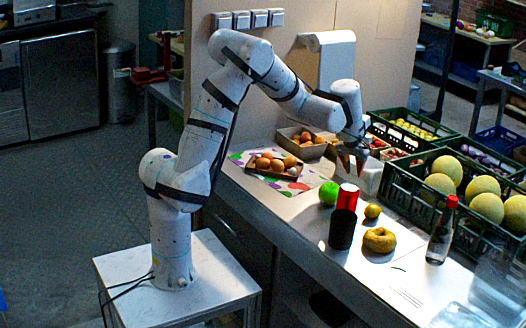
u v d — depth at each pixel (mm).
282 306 1862
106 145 3693
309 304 1732
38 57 3367
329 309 1738
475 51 5538
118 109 3995
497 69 3387
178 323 1406
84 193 3074
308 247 1499
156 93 2281
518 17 4880
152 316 1389
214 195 1990
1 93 3332
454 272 1365
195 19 1755
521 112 4664
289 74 1487
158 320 1377
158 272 1493
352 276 1354
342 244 1439
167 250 1442
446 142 2244
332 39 2033
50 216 2815
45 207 2894
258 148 2021
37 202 2934
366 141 1739
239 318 2213
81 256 2517
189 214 1441
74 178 3230
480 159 2215
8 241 2550
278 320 1889
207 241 1736
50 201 2958
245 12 1812
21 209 2847
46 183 3145
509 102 4911
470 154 2243
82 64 3606
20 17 3171
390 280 1334
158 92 2258
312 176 1840
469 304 1238
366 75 2404
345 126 1629
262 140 2093
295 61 2108
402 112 2634
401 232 1545
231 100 1285
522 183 1996
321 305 1756
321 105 1555
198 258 1649
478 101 3378
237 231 1843
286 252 1608
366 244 1447
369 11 2236
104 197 3051
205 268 1605
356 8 2182
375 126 2454
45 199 2973
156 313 1402
